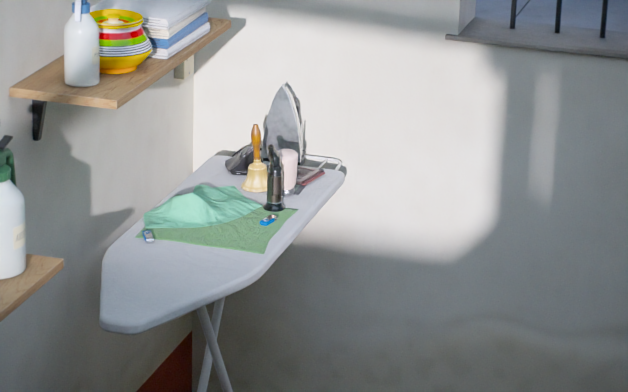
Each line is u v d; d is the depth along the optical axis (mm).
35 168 3997
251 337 5095
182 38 4120
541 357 4856
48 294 4150
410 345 4958
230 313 5091
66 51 3818
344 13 4720
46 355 4182
